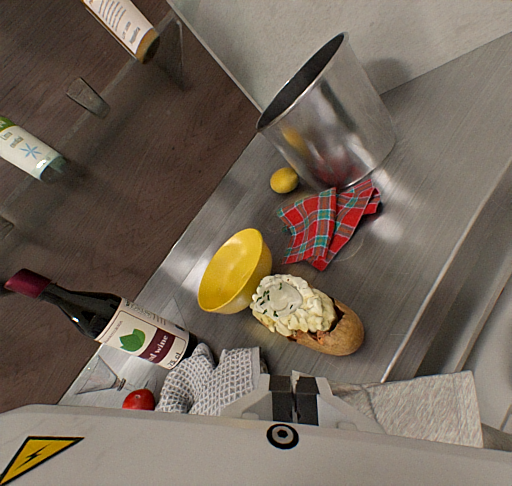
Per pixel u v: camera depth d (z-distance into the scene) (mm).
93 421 70
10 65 529
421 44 421
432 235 253
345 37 316
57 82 561
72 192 599
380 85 513
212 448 58
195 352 428
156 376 519
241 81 747
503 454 58
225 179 758
